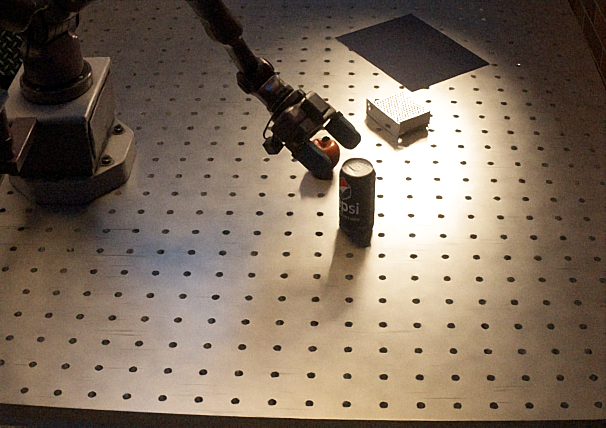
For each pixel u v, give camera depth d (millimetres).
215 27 1434
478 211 1610
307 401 1319
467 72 1961
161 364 1385
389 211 1623
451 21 2139
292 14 2196
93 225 1639
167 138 1828
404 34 2096
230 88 1955
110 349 1413
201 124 1858
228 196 1679
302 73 1993
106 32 2183
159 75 2013
